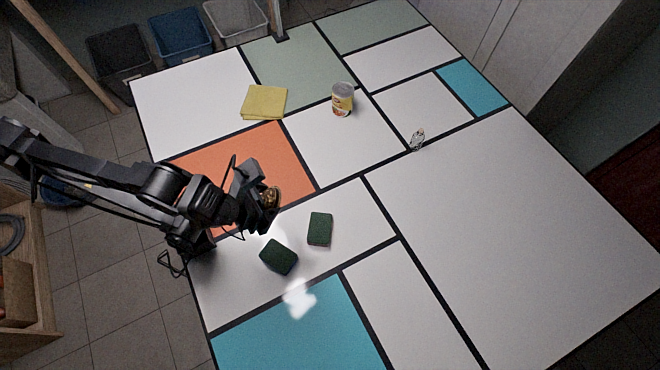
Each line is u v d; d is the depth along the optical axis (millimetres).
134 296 1617
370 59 1287
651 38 1295
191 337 1533
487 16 1348
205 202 523
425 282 888
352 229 958
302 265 908
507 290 880
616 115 1525
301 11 2654
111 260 1699
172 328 1550
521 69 1320
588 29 1037
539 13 1161
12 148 625
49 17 1941
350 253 924
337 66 1268
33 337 1395
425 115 1158
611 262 917
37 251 1657
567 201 1004
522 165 1064
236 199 596
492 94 1206
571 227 965
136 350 1506
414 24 1387
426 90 1213
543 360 803
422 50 1313
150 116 1148
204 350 1508
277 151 1083
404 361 800
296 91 1207
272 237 945
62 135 1820
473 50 1489
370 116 1154
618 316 851
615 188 1704
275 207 703
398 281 889
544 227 964
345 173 1046
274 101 1169
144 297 1615
